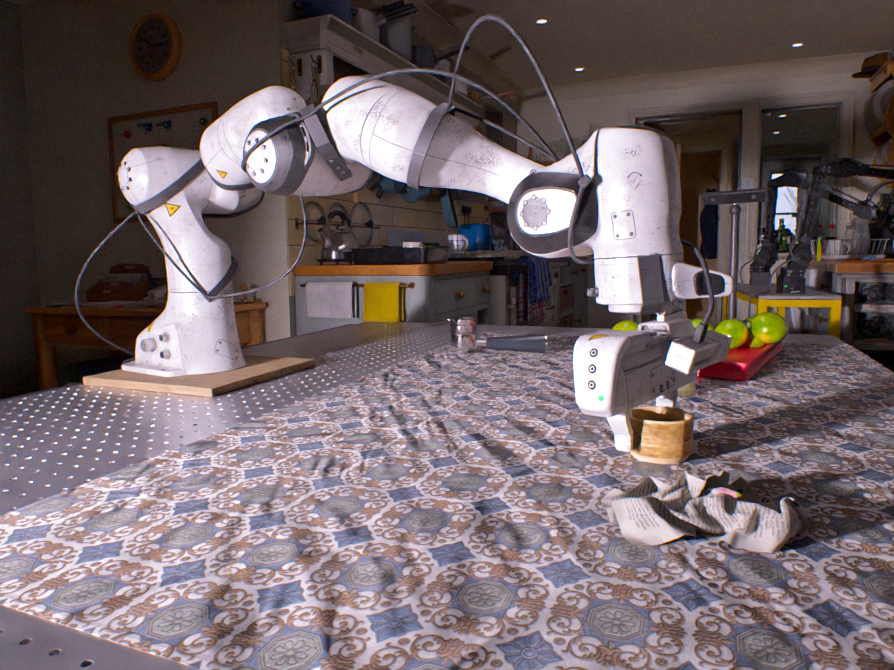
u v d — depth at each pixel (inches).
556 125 201.34
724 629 13.84
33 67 114.83
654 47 159.70
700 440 27.77
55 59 112.29
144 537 18.95
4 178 113.53
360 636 13.89
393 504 21.30
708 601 14.98
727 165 247.42
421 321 89.88
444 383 40.99
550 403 35.11
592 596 15.35
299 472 24.58
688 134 250.74
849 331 108.70
